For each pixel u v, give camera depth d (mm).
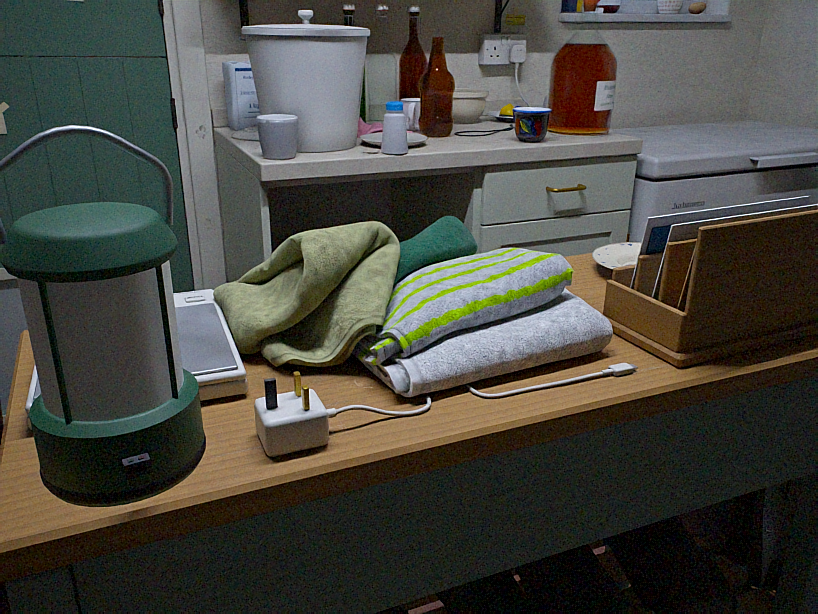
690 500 684
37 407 450
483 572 601
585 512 627
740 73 2638
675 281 651
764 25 2603
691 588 836
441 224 767
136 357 429
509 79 2263
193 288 2114
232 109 1843
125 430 431
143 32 1804
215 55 1889
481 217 1732
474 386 600
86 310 405
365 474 503
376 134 1748
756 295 658
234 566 495
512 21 2196
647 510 662
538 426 556
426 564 570
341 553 530
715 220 654
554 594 829
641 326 673
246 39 1536
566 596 819
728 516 985
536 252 700
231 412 556
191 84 1872
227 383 568
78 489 440
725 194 1983
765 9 2581
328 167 1508
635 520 660
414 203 2047
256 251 1624
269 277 709
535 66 2285
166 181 441
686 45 2496
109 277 399
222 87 1923
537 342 616
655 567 871
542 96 2334
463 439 529
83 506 447
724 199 1988
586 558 849
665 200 1902
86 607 459
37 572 430
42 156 1810
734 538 989
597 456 608
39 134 400
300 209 2099
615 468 623
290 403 510
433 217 1941
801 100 2509
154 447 445
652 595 869
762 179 2021
